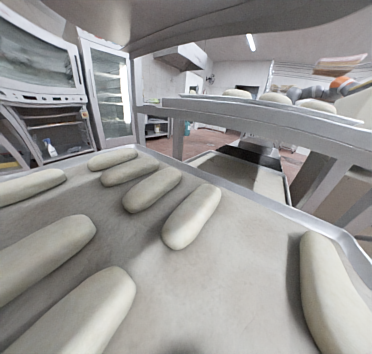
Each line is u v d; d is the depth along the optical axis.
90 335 0.051
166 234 0.125
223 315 0.081
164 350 0.061
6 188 0.128
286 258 0.129
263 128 0.177
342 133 0.200
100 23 0.150
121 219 0.153
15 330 0.062
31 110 1.244
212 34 0.156
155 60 2.492
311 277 0.092
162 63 2.674
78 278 0.086
